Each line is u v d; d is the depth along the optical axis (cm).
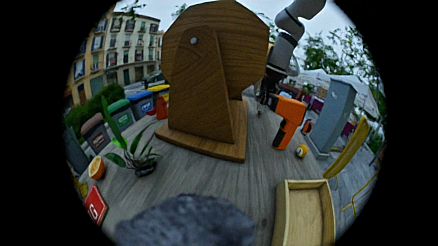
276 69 23.8
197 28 10.8
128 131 22.8
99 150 40.3
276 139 23.6
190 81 16.6
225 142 22.3
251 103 57.8
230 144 22.1
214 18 11.4
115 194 5.9
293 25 11.6
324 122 102.7
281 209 9.0
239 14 10.1
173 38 14.8
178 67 15.4
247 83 17.8
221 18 11.3
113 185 7.1
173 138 21.6
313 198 9.5
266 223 8.4
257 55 14.4
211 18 11.4
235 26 12.0
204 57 13.7
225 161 20.0
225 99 17.0
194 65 14.8
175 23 12.3
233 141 21.6
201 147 20.4
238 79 17.8
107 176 7.5
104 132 51.0
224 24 12.0
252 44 13.5
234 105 45.3
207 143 21.6
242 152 20.2
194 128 22.3
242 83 18.1
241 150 20.7
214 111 18.7
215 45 12.3
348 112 54.4
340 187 41.3
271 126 35.3
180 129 23.8
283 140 22.2
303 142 27.4
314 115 320.8
